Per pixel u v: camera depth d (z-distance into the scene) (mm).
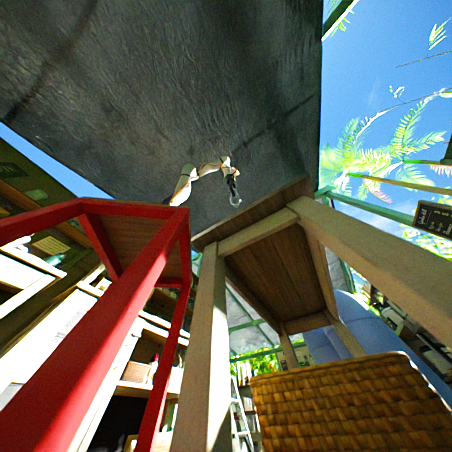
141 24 1045
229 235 530
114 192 1918
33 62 1079
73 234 1168
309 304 874
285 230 529
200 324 282
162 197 2118
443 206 1045
